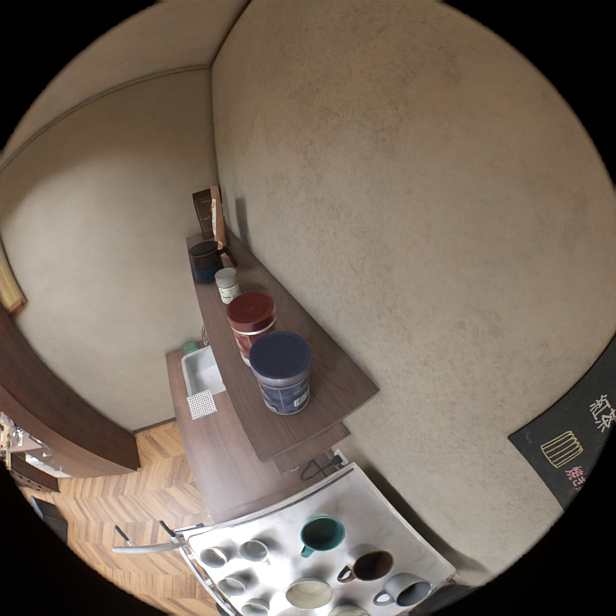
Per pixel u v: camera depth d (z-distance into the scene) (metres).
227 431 0.854
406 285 0.209
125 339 0.987
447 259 0.153
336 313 0.361
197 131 0.639
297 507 0.310
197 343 1.288
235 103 0.389
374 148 0.167
